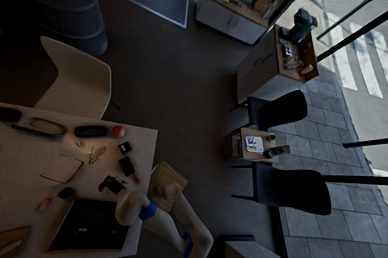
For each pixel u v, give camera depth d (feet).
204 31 9.512
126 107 6.328
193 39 8.970
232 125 8.142
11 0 6.090
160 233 1.798
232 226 6.477
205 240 1.924
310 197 5.429
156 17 8.391
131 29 7.576
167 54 7.950
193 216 2.281
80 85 4.538
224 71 9.160
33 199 2.851
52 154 3.100
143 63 7.261
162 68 7.577
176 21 8.859
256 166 6.010
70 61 4.051
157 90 7.102
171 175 4.312
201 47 9.027
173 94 7.361
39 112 3.237
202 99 7.927
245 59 8.520
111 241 3.007
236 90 9.057
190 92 7.775
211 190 6.599
